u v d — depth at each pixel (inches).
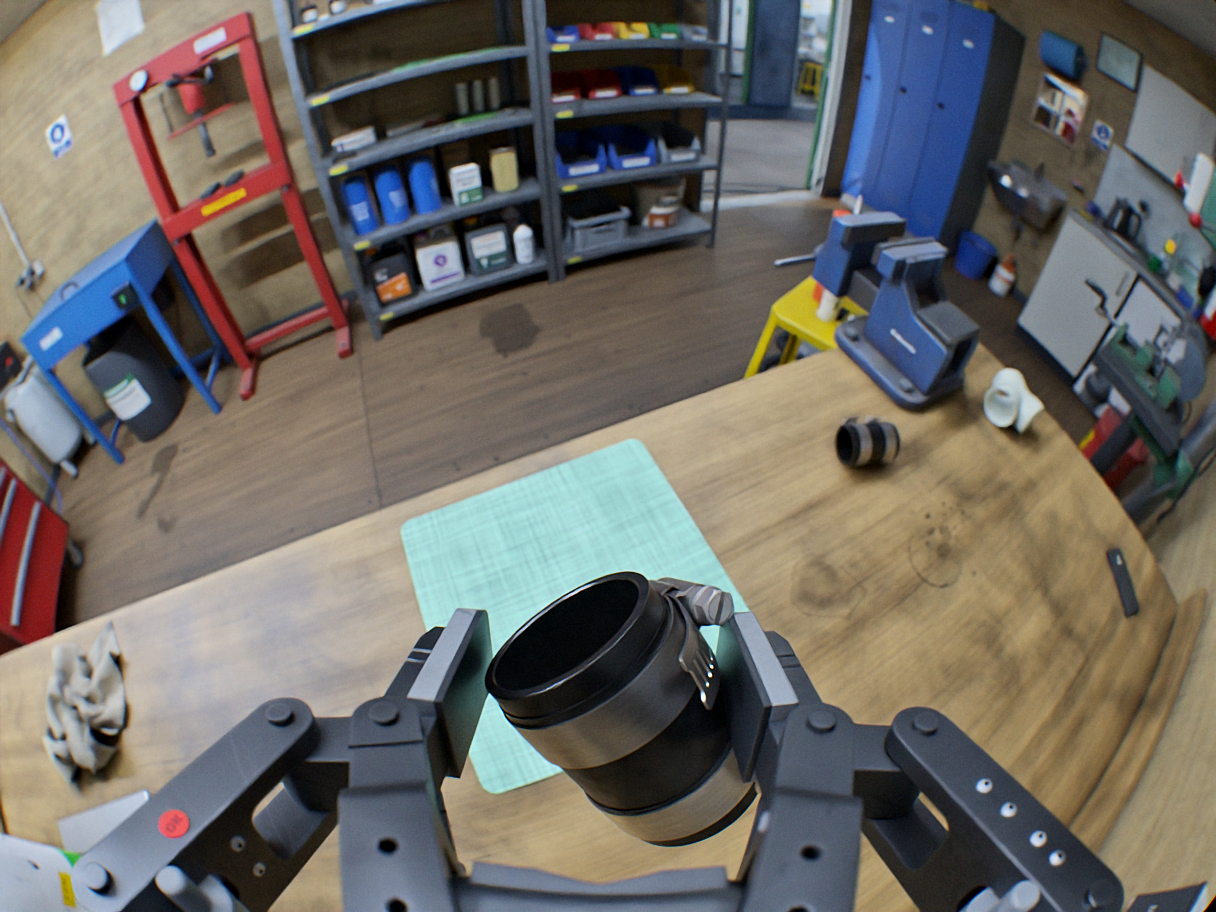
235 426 69.68
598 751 3.24
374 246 72.58
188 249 54.58
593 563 17.02
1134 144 34.37
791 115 196.13
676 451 20.08
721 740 3.62
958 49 58.01
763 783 2.75
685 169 80.27
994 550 16.11
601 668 3.25
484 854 10.75
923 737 2.21
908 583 15.74
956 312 19.73
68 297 40.08
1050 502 17.22
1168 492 18.42
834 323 39.92
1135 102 31.05
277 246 73.57
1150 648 10.98
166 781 10.33
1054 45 38.93
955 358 20.77
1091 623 12.95
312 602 16.03
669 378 72.03
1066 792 8.68
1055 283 64.77
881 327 22.03
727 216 107.83
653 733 3.28
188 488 61.51
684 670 3.58
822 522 17.69
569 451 20.24
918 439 20.06
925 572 15.93
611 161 78.29
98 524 56.35
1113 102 36.97
